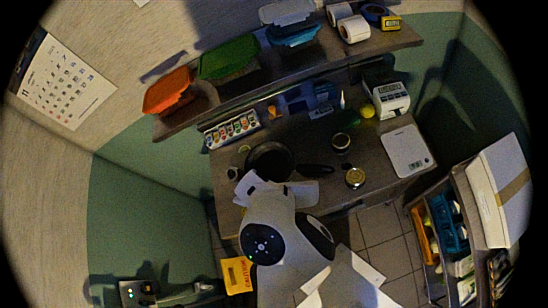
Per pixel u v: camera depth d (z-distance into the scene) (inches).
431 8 19.93
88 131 31.04
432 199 33.94
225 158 38.29
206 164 53.20
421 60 31.74
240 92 22.46
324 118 34.30
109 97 26.71
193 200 69.80
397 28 18.26
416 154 26.51
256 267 15.29
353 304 24.62
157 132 25.34
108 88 25.04
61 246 23.44
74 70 19.54
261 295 13.08
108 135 34.00
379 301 23.85
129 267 36.55
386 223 54.15
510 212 13.29
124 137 36.05
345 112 31.99
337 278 27.26
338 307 24.89
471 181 21.58
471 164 20.80
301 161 33.26
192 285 52.83
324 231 14.33
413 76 36.20
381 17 17.71
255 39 20.74
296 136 34.96
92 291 25.64
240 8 20.72
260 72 22.55
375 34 19.31
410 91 41.02
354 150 30.88
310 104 36.08
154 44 21.99
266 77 21.97
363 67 31.91
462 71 28.87
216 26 22.35
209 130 38.90
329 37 21.20
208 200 76.49
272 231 11.81
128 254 37.79
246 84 22.59
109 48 19.69
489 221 17.44
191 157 48.67
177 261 51.61
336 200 29.51
